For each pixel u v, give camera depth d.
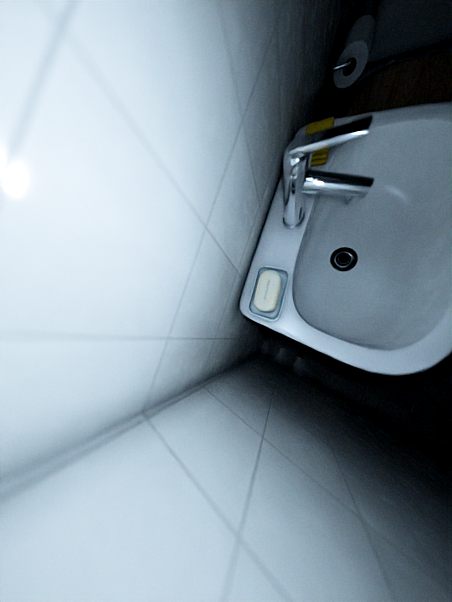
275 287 0.317
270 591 0.105
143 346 0.168
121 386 0.158
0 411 0.088
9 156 0.068
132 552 0.096
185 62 0.121
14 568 0.074
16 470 0.101
